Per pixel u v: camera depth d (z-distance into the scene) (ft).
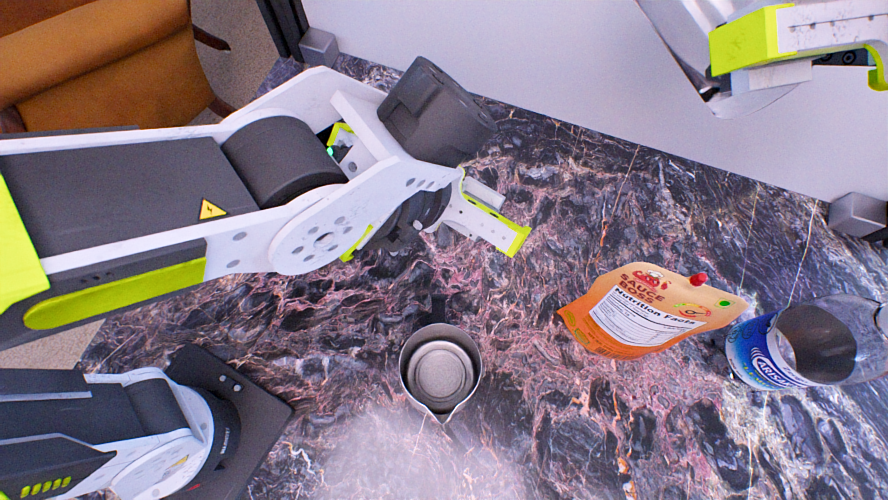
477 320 1.695
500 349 1.657
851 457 1.534
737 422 1.572
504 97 2.035
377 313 1.702
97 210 0.527
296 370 1.623
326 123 0.849
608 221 1.850
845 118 1.522
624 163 1.952
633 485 1.497
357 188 0.669
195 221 0.577
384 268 1.768
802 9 0.630
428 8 1.744
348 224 0.741
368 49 2.078
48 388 0.878
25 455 0.756
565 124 2.024
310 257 0.751
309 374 1.618
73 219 0.508
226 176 0.645
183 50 3.299
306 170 0.681
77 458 0.834
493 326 1.688
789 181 1.865
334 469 1.507
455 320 1.695
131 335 1.664
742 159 1.851
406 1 1.753
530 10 1.590
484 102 2.065
